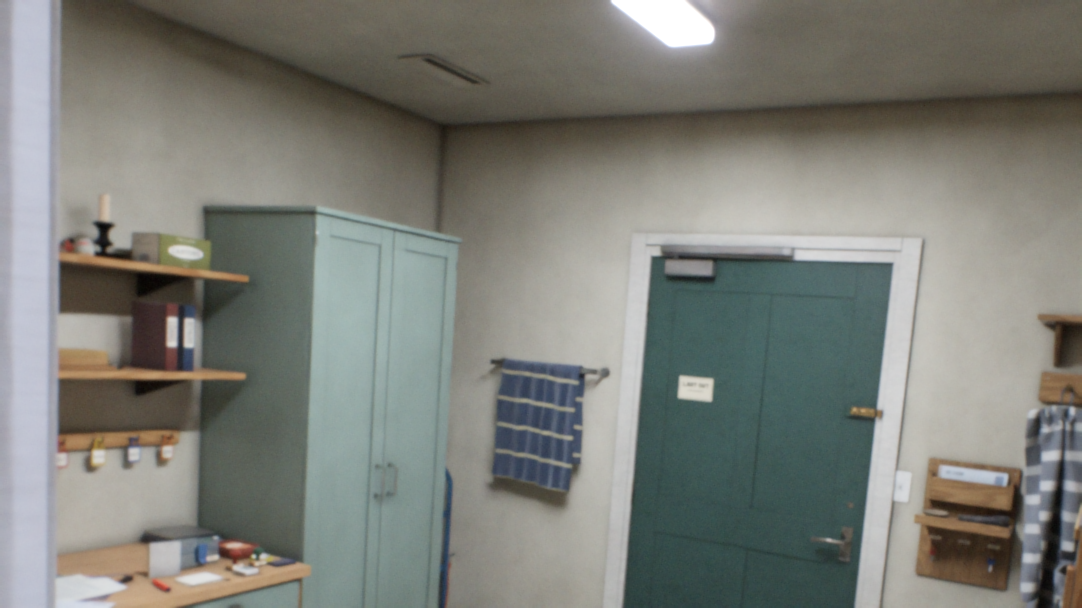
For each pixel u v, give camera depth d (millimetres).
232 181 3260
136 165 2942
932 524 3106
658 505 3797
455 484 4299
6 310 605
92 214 2839
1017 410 3113
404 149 3993
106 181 2864
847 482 3411
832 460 3437
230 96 3210
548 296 3983
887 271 3291
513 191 4034
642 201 3736
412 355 3420
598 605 3966
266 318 3068
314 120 3544
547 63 3118
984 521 3063
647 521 3827
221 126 3193
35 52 601
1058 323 2854
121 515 3049
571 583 4025
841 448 3414
